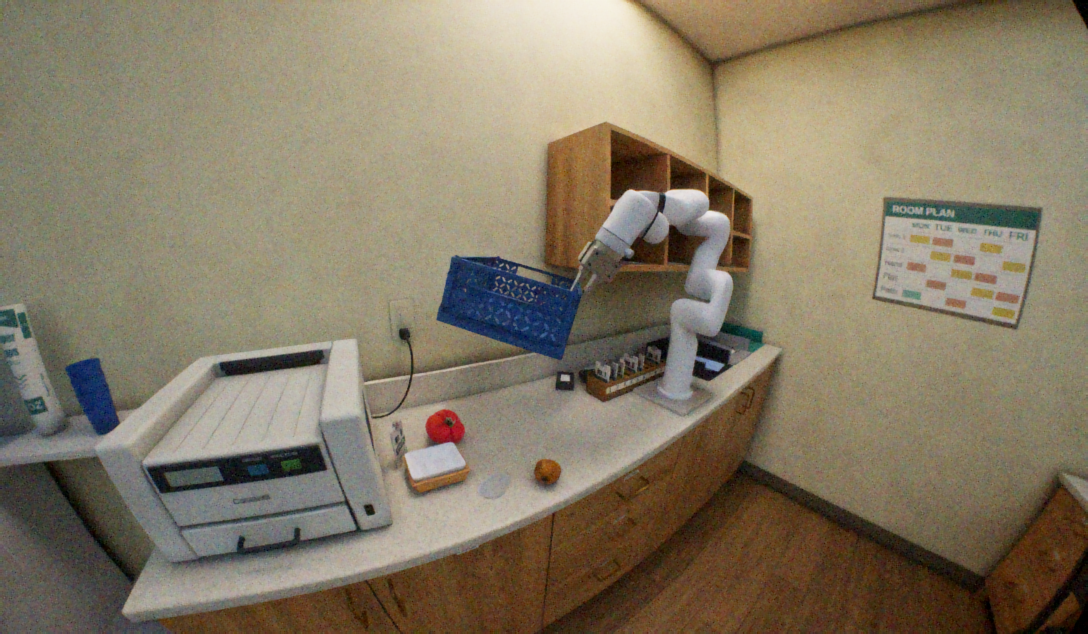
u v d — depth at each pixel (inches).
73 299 10.96
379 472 18.16
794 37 35.87
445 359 36.00
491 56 29.70
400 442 23.55
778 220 51.83
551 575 25.41
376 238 28.79
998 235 16.71
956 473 21.55
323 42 19.71
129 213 13.46
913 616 16.43
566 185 34.89
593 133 29.67
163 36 10.62
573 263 35.66
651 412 33.23
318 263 25.97
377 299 30.22
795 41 36.70
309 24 18.21
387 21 22.27
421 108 27.59
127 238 13.77
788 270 51.62
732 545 42.43
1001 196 15.42
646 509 32.90
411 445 26.23
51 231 8.70
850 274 40.04
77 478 11.05
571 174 33.83
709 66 54.46
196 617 7.59
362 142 25.40
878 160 31.34
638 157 37.66
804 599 27.38
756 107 49.39
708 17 38.97
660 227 24.42
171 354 18.04
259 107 18.53
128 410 15.07
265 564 11.06
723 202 48.46
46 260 8.74
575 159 32.83
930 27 16.22
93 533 11.46
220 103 16.18
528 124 34.78
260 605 10.10
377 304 30.32
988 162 15.97
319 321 27.11
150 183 14.16
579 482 22.64
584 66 36.79
